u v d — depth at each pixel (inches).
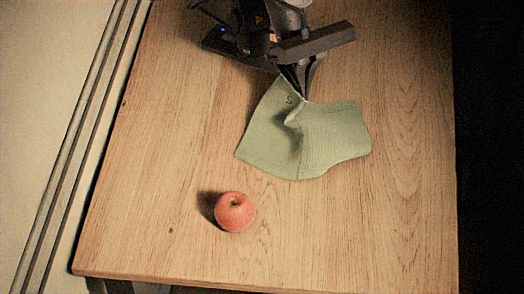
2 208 45.08
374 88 64.23
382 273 53.91
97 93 58.31
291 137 60.92
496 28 81.02
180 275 54.38
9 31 44.10
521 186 89.94
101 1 59.01
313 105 62.92
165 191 58.72
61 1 51.29
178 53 67.43
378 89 64.15
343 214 56.94
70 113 54.65
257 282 53.84
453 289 52.94
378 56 66.41
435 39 67.45
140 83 65.46
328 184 58.59
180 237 56.24
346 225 56.37
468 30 82.42
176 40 68.41
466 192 91.82
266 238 55.95
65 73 53.11
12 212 46.48
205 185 58.93
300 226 56.46
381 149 60.40
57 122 52.42
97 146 60.91
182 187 58.89
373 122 62.05
